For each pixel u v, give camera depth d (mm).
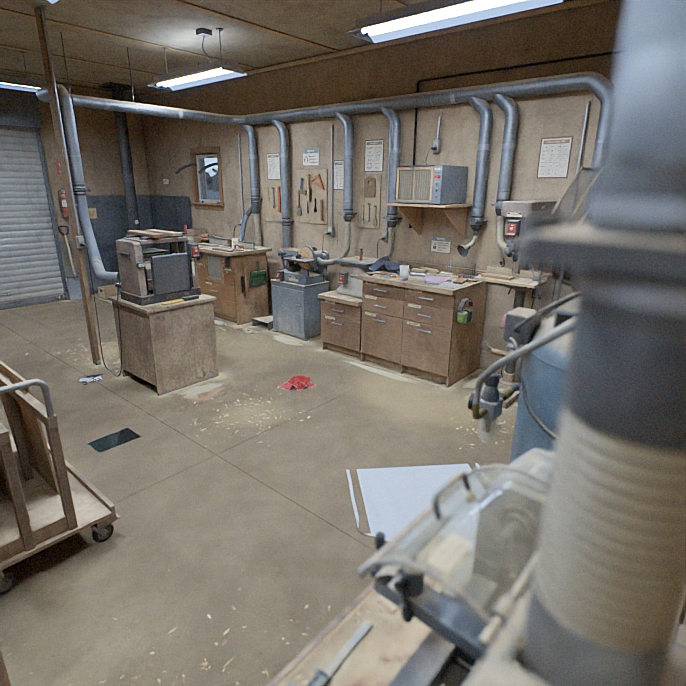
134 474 2834
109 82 6318
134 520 2450
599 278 275
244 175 6074
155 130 7148
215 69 4006
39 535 2026
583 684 338
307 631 1853
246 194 6134
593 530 308
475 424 3471
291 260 4968
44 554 2220
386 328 4352
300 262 4887
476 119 3999
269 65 5329
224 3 3497
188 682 1660
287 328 5410
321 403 3775
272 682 919
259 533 2369
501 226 3950
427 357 4131
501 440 3257
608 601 313
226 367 4488
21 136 6200
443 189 3876
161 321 3749
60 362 4567
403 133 4472
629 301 261
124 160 6768
